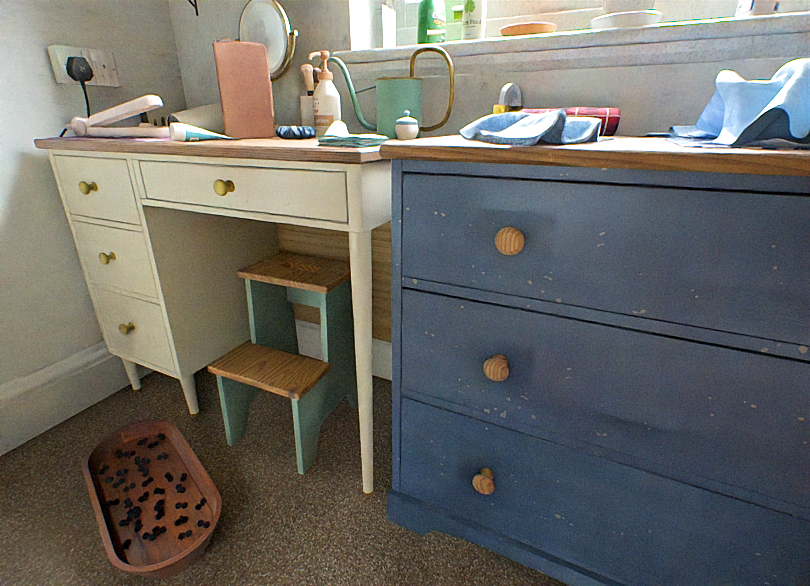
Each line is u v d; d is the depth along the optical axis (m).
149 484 0.915
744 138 0.460
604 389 0.575
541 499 0.686
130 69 1.185
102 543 0.822
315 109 0.949
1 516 0.879
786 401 0.482
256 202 0.755
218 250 1.119
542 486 0.677
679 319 0.504
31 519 0.872
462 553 0.801
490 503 0.739
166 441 1.038
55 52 0.995
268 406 1.214
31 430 1.089
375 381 1.329
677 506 0.585
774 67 0.719
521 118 0.608
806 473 0.498
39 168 1.031
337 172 0.659
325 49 1.078
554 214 0.528
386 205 0.733
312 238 1.262
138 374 1.268
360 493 0.930
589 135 0.528
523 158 0.509
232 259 1.169
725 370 0.500
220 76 0.891
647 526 0.616
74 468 0.999
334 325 1.007
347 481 0.961
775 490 0.520
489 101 0.942
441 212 0.596
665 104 0.803
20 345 1.055
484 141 0.559
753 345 0.479
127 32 1.162
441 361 0.684
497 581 0.752
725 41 0.722
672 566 0.620
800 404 0.477
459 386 0.684
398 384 0.743
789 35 0.685
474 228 0.582
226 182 0.766
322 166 0.665
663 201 0.471
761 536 0.547
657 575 0.636
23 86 0.977
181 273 1.027
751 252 0.450
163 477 0.933
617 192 0.488
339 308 1.017
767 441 0.505
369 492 0.917
